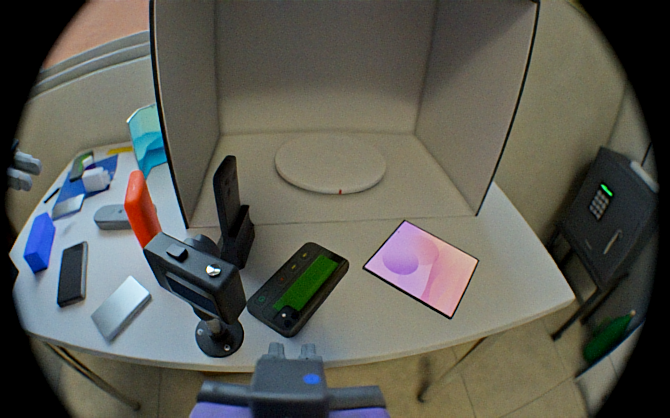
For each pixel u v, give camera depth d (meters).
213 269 0.238
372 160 0.648
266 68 0.656
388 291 0.425
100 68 0.603
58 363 0.759
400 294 0.422
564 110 0.872
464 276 0.446
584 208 0.973
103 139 0.709
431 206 0.578
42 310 0.294
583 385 0.841
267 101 0.716
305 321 0.370
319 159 0.633
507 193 1.131
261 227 0.506
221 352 0.324
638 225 0.649
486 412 0.870
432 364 1.057
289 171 0.590
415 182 0.639
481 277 0.453
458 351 1.100
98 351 0.285
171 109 0.374
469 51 0.506
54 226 0.431
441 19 0.579
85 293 0.344
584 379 0.819
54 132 0.624
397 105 0.773
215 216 0.508
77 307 0.324
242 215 0.430
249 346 0.342
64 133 0.643
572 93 0.818
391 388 0.979
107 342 0.299
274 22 0.579
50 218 0.416
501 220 0.575
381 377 1.015
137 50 0.613
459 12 0.500
